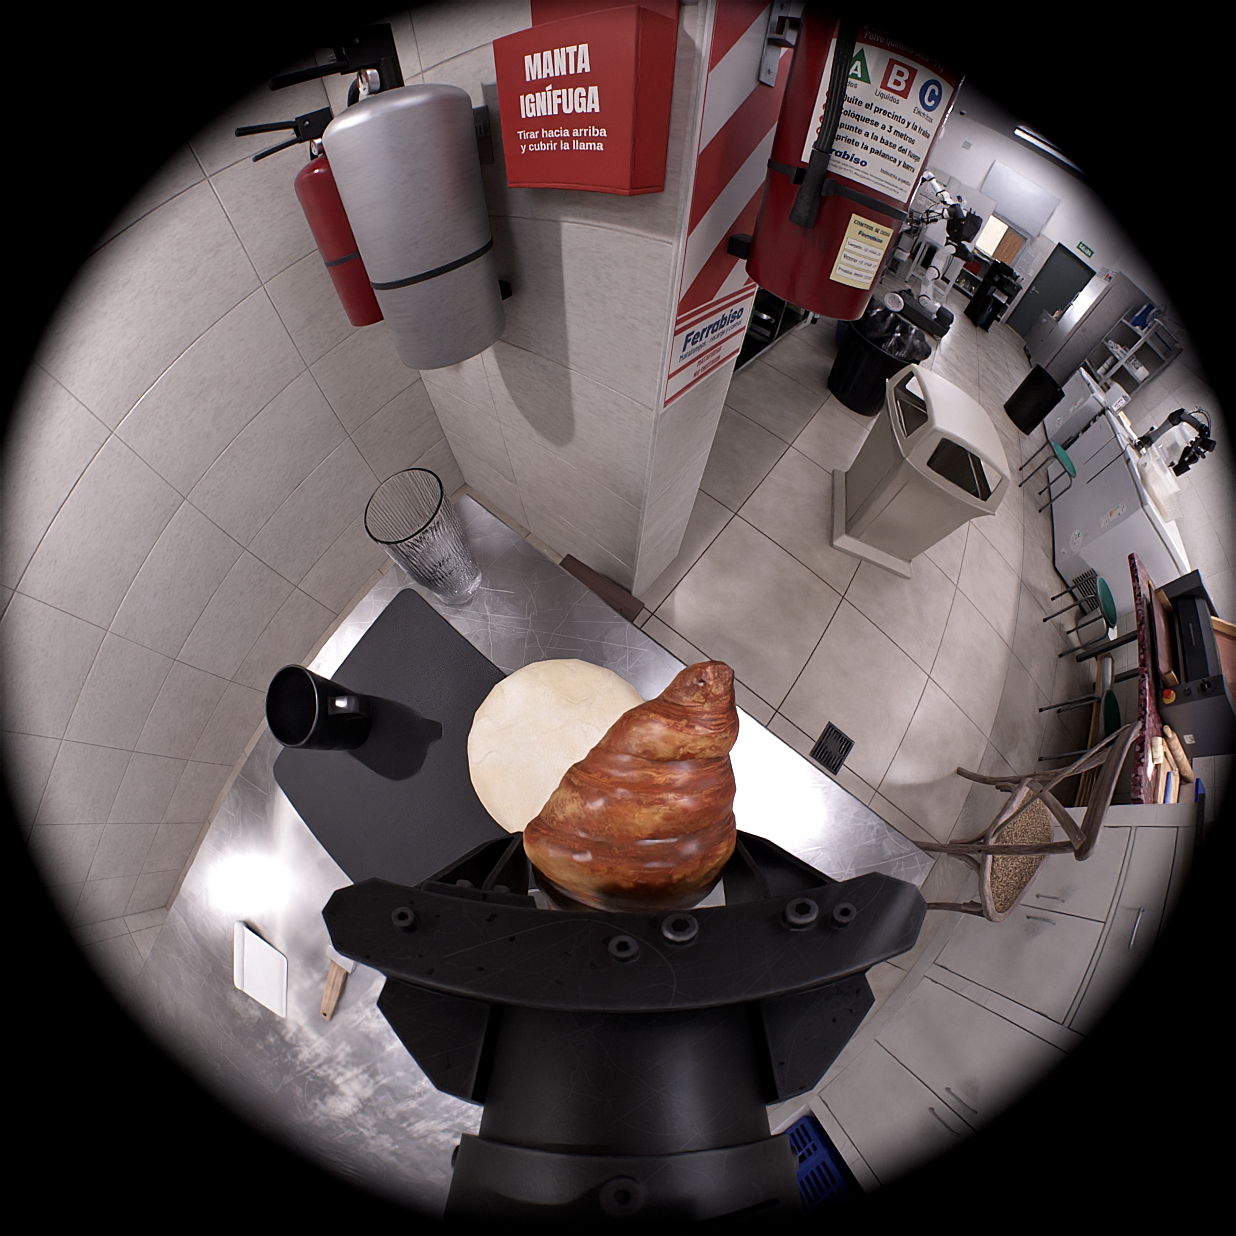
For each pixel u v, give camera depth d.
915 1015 0.628
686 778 0.102
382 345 0.817
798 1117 0.533
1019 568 1.511
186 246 0.202
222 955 0.232
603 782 0.104
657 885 0.091
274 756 0.370
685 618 1.369
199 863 0.287
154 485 0.441
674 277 0.356
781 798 0.380
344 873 0.329
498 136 0.236
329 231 0.318
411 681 0.412
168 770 0.730
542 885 0.109
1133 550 0.888
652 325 0.439
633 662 0.429
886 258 0.247
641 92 0.127
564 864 0.096
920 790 1.148
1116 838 0.400
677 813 0.098
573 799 0.105
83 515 0.281
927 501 1.062
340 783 0.366
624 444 0.699
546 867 0.099
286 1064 0.172
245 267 0.339
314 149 0.187
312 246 0.431
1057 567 1.491
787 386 1.818
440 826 0.360
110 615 0.422
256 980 0.226
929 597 1.422
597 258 0.384
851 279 0.275
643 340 0.471
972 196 1.385
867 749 1.214
